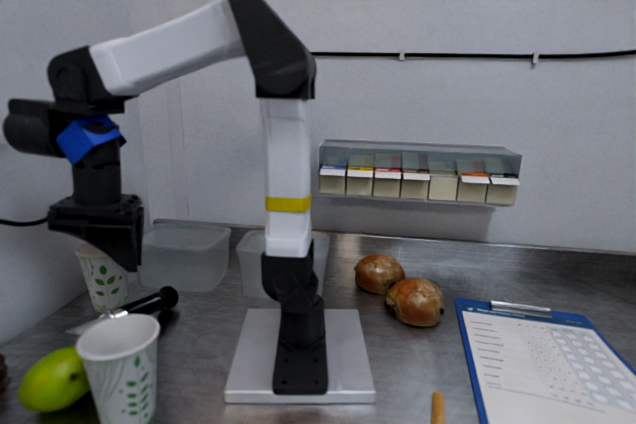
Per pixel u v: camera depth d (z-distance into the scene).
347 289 0.751
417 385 0.506
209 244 0.931
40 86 0.633
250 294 0.720
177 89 0.873
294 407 0.464
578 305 0.723
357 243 0.886
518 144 0.823
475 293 0.754
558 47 0.765
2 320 0.602
